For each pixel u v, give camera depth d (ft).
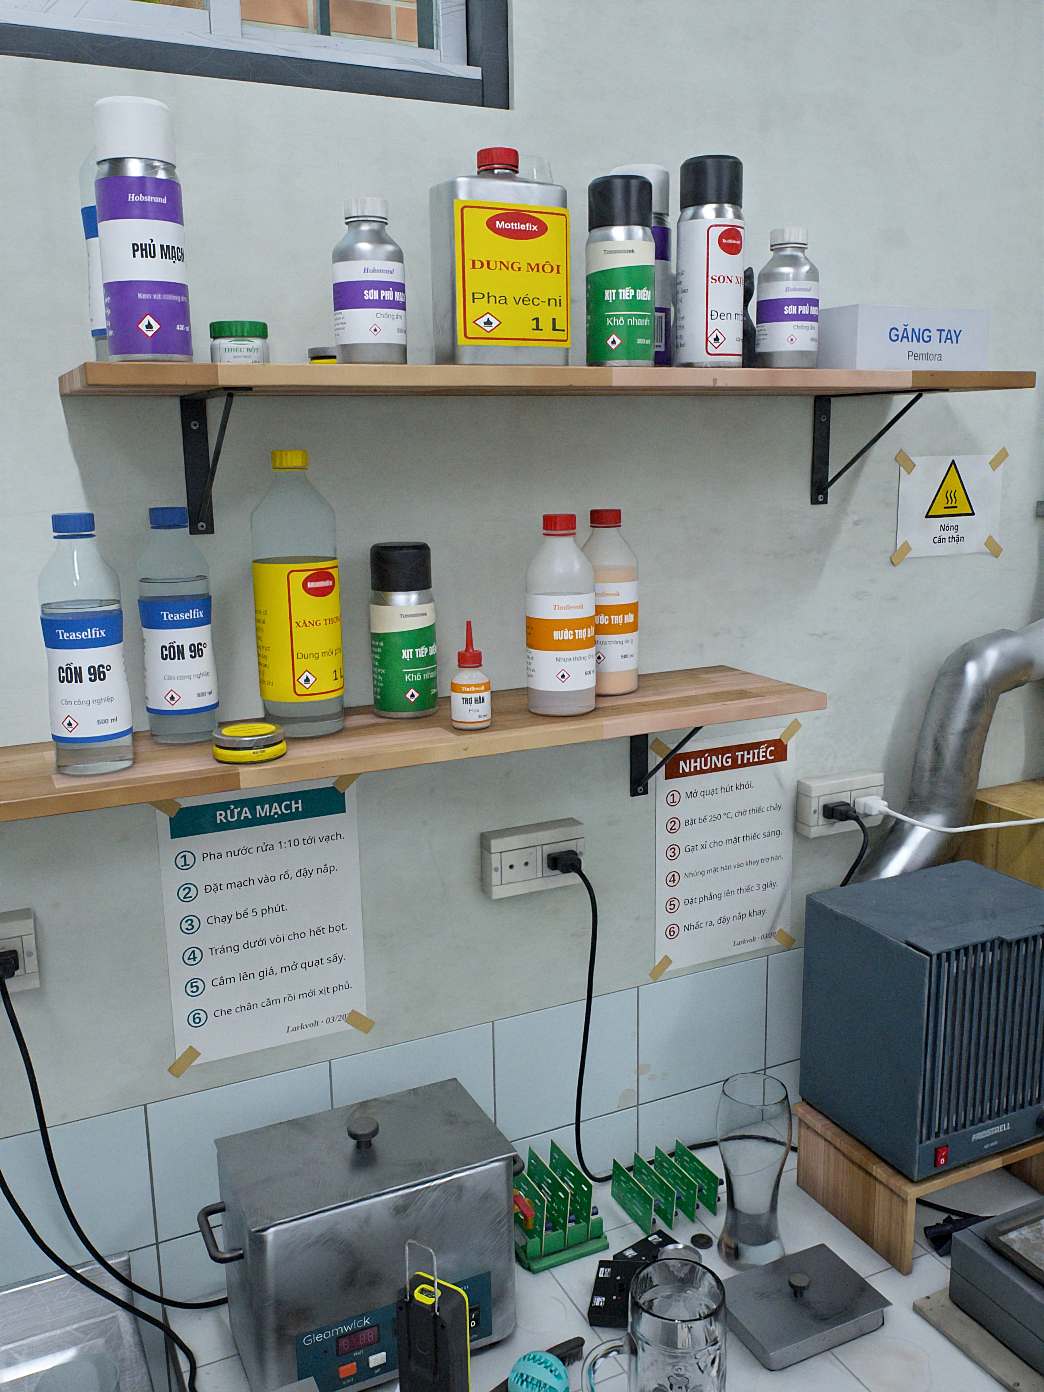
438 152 4.039
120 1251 4.225
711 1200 4.745
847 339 4.248
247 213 3.811
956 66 4.889
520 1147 4.884
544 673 3.998
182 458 3.855
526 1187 4.616
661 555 4.691
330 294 3.967
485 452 4.299
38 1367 3.981
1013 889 4.743
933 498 5.228
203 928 4.152
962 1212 4.733
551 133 4.198
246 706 4.086
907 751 5.429
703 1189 4.793
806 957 4.760
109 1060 4.095
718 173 3.806
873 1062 4.460
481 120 4.083
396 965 4.504
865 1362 4.005
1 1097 3.961
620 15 4.231
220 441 3.517
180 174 3.706
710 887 5.073
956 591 5.388
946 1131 4.364
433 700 4.071
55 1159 4.068
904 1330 4.145
